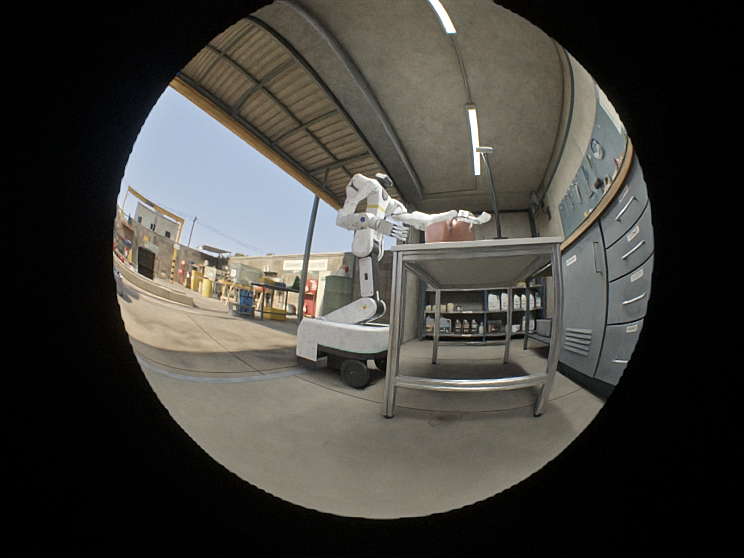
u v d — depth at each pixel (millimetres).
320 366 1413
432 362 1723
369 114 1726
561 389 584
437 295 1890
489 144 2153
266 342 1835
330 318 1422
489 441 405
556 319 565
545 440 227
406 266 1015
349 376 1095
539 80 997
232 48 1010
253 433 357
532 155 2109
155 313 951
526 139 1882
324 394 897
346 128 3348
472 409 722
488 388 597
